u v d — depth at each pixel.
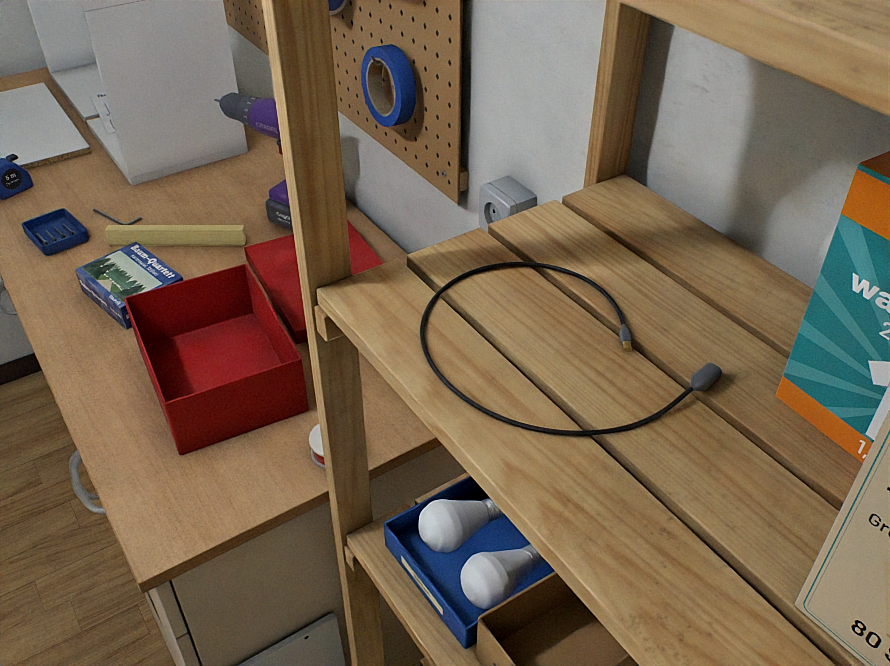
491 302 0.733
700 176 0.839
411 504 1.209
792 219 0.764
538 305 0.730
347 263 0.754
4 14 1.964
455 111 1.142
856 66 0.250
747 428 0.622
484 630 0.812
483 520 0.961
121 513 1.030
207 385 1.195
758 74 0.739
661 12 0.305
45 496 2.156
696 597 0.513
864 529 0.441
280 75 0.619
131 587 1.954
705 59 0.781
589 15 0.888
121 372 1.221
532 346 0.689
